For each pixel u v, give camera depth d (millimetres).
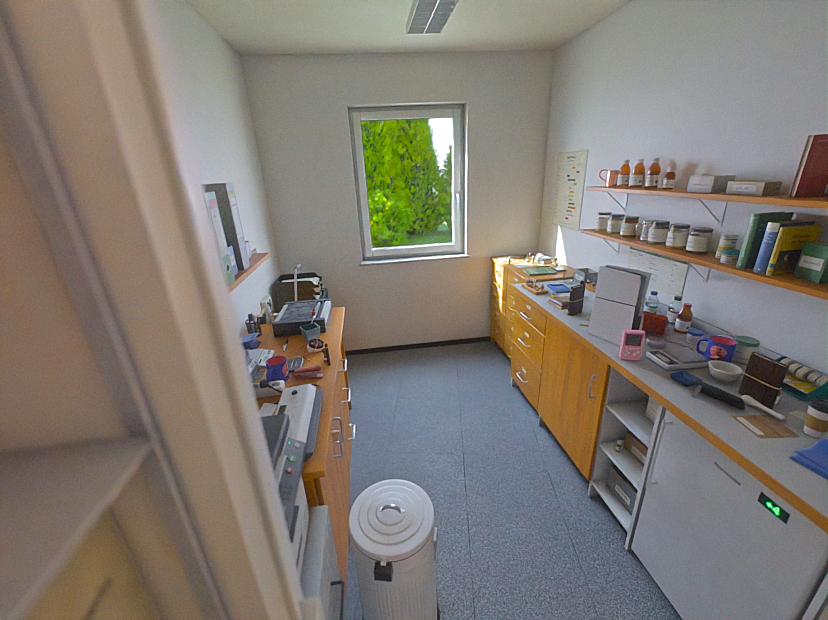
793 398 1291
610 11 2222
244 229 2409
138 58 279
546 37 2623
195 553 375
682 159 1855
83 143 252
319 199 3097
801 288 1224
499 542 1763
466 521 1877
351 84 2826
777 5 1386
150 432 318
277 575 499
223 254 1249
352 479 2170
